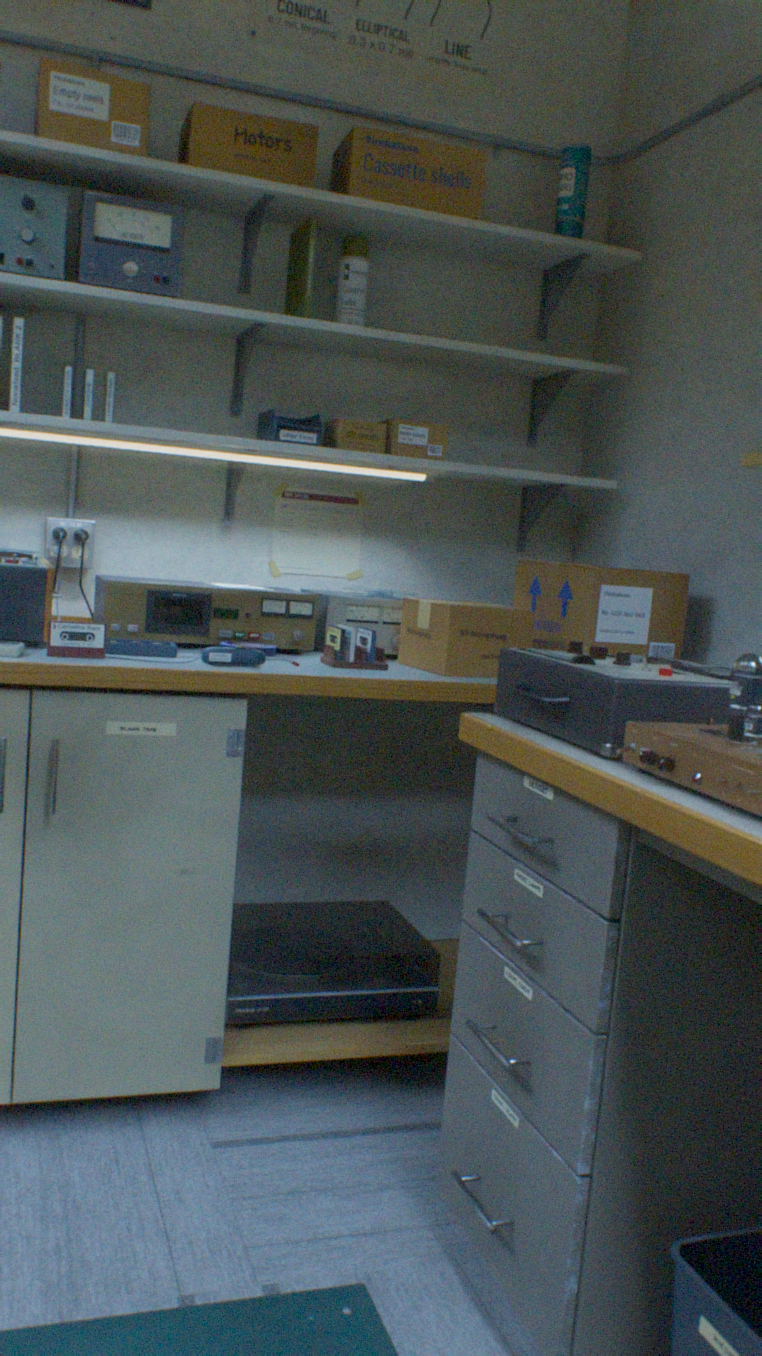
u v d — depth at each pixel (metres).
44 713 1.951
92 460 2.548
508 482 2.776
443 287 2.748
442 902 2.975
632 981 1.386
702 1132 1.452
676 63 2.585
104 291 2.262
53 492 2.531
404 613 2.394
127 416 2.559
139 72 2.467
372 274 2.689
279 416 2.666
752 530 2.253
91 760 1.987
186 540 2.638
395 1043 2.290
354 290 2.517
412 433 2.540
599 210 2.847
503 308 2.803
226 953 2.114
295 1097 2.285
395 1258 1.794
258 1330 1.599
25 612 2.094
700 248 2.464
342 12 2.579
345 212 2.449
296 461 2.473
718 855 1.124
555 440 2.895
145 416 2.571
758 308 2.265
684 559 2.472
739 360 2.316
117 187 2.409
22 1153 1.998
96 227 2.290
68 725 1.966
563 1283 1.427
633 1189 1.430
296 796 2.809
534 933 1.544
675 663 1.710
